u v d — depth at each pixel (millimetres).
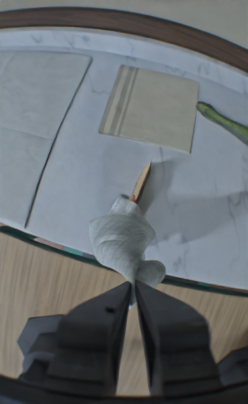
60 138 391
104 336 57
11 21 329
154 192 388
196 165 394
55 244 1276
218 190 392
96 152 391
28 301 366
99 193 385
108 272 376
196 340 55
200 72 397
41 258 374
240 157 399
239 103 410
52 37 373
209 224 386
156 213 385
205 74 397
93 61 407
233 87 402
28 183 377
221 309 375
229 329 372
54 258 375
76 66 398
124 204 367
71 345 56
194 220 386
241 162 398
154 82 401
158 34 338
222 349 367
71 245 376
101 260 209
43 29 350
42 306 366
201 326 58
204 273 379
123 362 361
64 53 403
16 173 377
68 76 396
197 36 312
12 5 289
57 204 381
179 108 398
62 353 54
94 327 60
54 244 1276
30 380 226
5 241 374
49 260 374
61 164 387
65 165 387
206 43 323
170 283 387
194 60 365
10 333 357
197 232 385
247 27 253
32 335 351
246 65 337
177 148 390
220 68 359
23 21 333
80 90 400
